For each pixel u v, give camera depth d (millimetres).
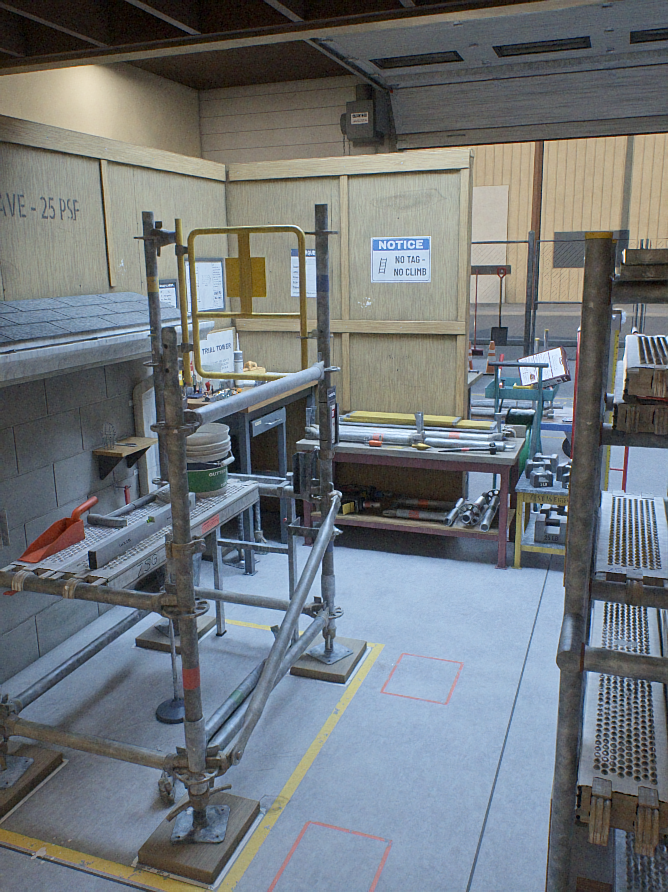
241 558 4280
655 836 1430
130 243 3871
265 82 7494
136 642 3379
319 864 2147
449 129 6963
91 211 3574
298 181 4566
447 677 3090
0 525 2350
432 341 4506
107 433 3628
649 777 1553
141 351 3289
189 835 2202
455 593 3860
